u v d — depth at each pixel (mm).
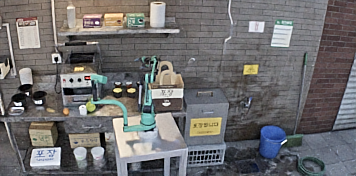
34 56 2675
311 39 3071
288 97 3392
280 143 3153
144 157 1959
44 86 2719
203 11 2750
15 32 2527
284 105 3438
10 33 2520
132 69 2917
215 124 2955
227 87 3189
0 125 3484
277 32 2969
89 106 2362
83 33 2399
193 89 3062
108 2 2566
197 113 2858
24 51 2632
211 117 2907
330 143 3576
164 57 2912
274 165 3209
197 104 2809
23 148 3150
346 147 3503
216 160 3256
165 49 2874
